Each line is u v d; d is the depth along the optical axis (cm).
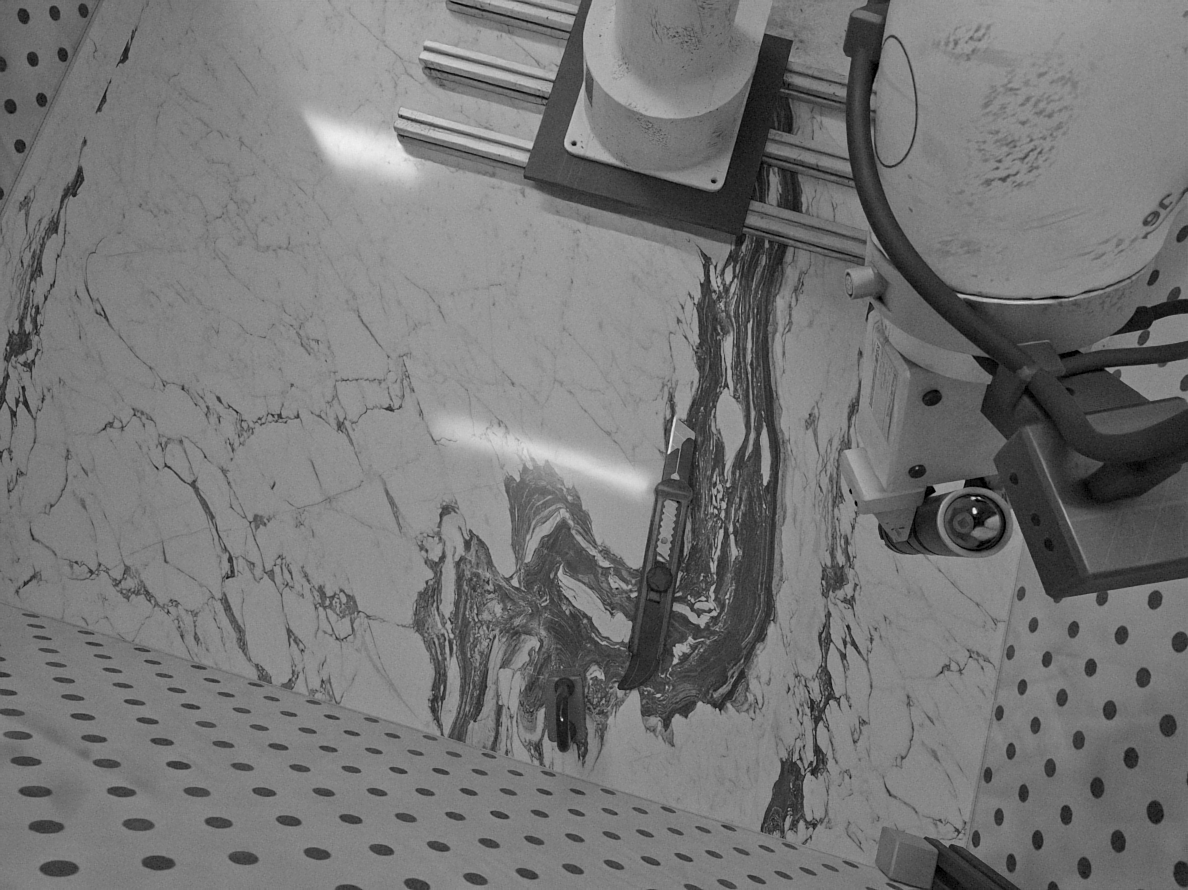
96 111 61.5
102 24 63.0
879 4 20.0
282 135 61.3
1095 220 17.4
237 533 55.5
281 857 29.2
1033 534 19.2
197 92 61.9
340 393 57.5
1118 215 17.4
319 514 55.8
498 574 55.1
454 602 54.8
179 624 54.3
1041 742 47.0
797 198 60.6
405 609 54.6
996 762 51.1
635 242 59.8
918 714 53.6
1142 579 18.0
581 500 56.1
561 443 56.9
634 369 58.0
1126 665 41.7
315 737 44.8
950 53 16.3
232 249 59.5
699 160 56.9
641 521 55.9
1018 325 19.8
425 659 54.0
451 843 35.2
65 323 58.3
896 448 25.7
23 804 27.5
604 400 57.5
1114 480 16.8
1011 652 53.0
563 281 59.2
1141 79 15.2
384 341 58.2
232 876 26.8
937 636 54.6
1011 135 16.3
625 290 59.1
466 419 57.2
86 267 59.1
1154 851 36.4
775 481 56.5
